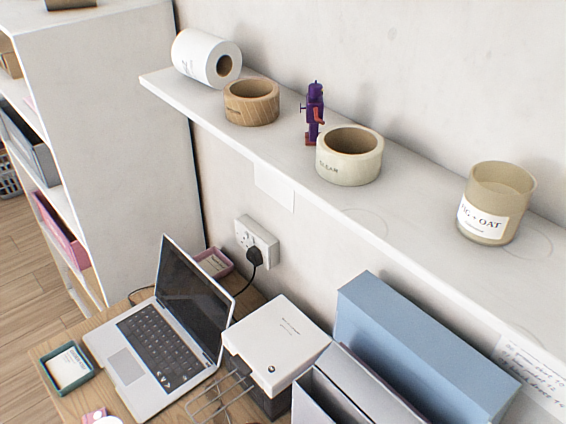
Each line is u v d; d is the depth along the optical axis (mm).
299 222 1117
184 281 1257
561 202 606
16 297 2367
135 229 1382
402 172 713
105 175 1229
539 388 760
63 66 1029
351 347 936
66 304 2333
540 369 743
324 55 823
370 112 796
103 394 1171
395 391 833
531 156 611
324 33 802
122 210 1319
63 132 1101
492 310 513
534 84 571
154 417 1126
